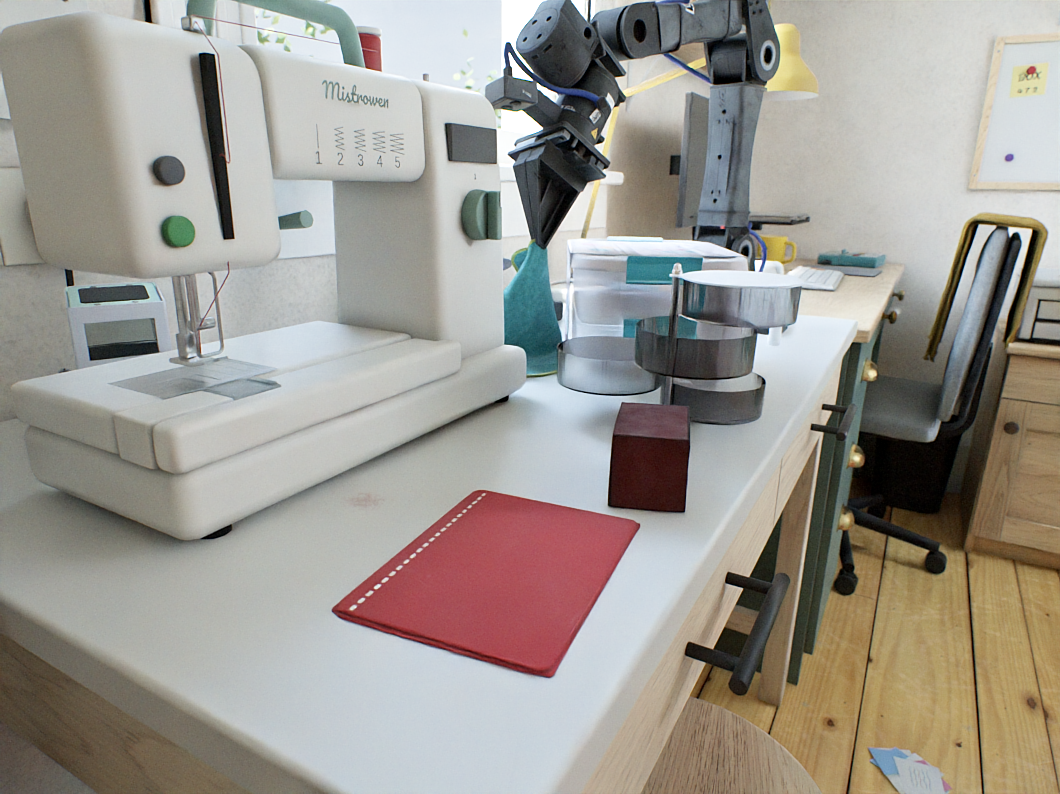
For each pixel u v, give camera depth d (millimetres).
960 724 1303
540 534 413
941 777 1181
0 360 615
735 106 948
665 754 655
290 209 843
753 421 631
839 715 1321
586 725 271
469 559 384
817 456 1188
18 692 406
